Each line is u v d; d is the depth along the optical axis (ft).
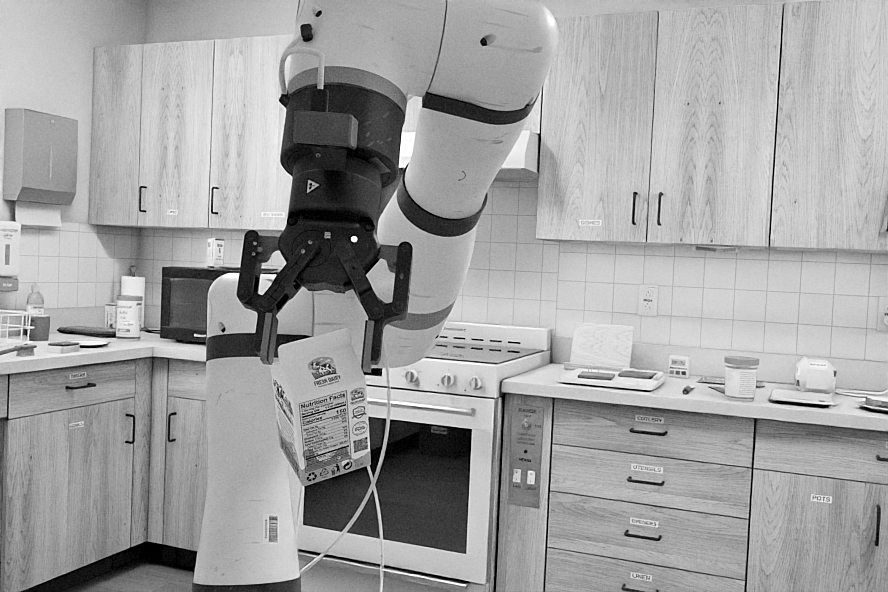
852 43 8.893
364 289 2.301
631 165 9.755
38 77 11.773
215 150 11.851
